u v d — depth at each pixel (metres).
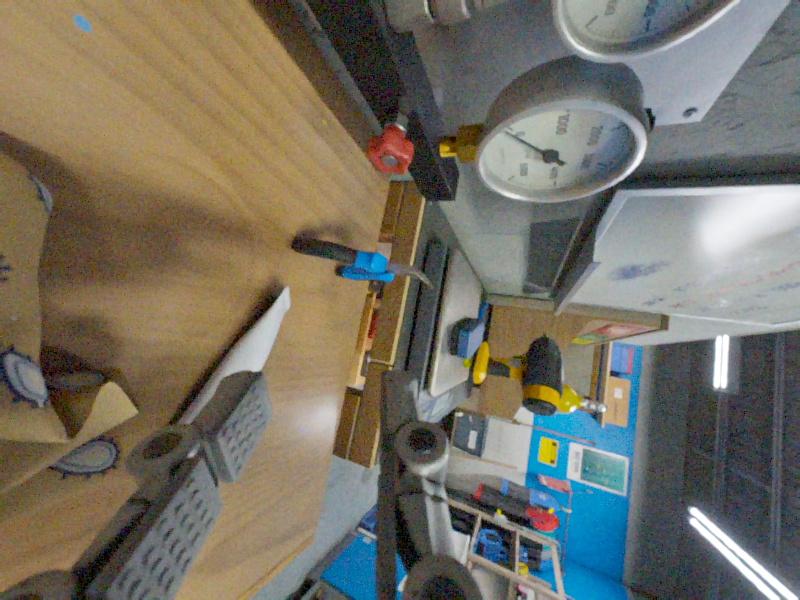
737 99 0.224
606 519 3.239
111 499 0.154
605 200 0.386
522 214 0.467
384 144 0.171
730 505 2.825
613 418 3.169
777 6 0.164
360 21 0.134
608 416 3.189
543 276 0.778
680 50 0.194
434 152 0.217
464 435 3.464
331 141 0.274
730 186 0.296
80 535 0.145
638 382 3.362
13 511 0.104
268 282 0.228
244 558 0.242
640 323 0.923
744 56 0.191
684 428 3.134
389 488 0.065
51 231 0.124
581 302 0.941
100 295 0.140
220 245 0.190
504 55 0.220
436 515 0.064
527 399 0.659
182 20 0.156
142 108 0.146
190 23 0.160
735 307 0.689
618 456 3.302
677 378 3.235
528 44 0.209
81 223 0.131
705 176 0.310
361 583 1.794
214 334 0.194
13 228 0.091
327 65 0.257
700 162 0.292
